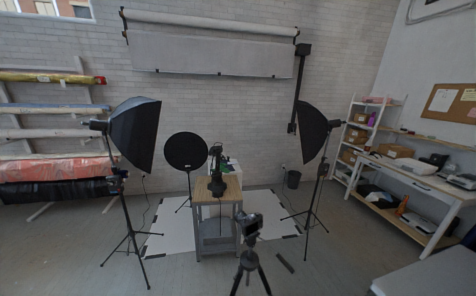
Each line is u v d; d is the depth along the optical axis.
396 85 2.669
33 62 2.026
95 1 1.932
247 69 2.375
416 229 2.114
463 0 1.959
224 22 2.135
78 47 2.054
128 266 1.776
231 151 2.973
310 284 1.671
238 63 2.324
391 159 2.455
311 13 2.402
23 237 2.059
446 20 2.100
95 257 1.855
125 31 1.987
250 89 2.635
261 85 2.645
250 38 2.373
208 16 2.186
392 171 2.209
